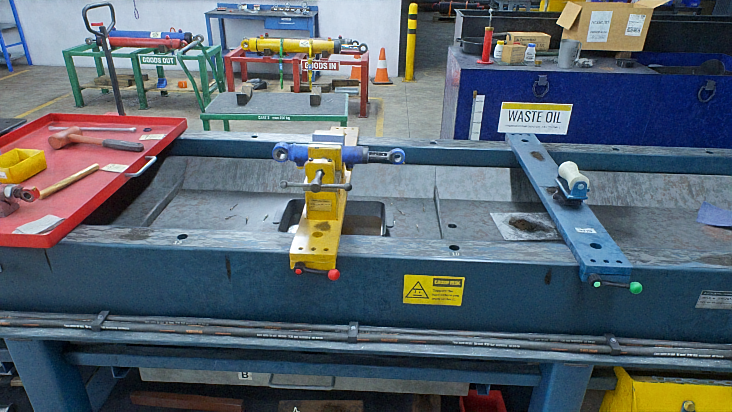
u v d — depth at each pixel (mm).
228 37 6848
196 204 1755
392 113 5506
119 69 7036
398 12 6606
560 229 1332
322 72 7017
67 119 2024
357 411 1499
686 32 3638
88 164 1664
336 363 1353
